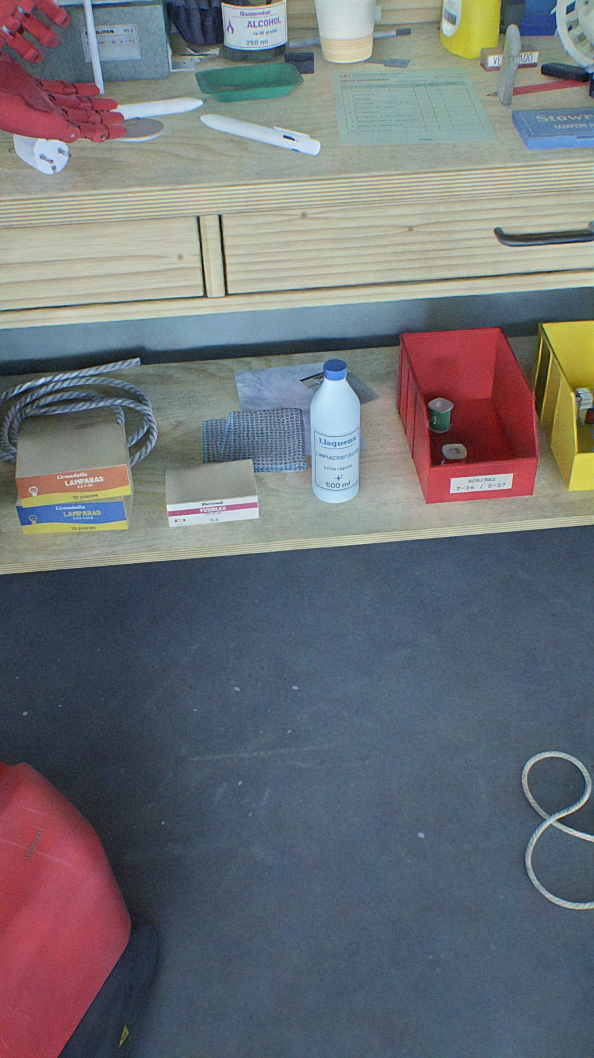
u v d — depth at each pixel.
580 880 1.185
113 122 0.967
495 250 1.035
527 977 1.103
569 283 1.067
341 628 1.492
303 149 0.965
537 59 1.131
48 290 1.018
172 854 1.226
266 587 1.560
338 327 1.774
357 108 1.055
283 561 1.603
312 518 1.372
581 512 1.365
